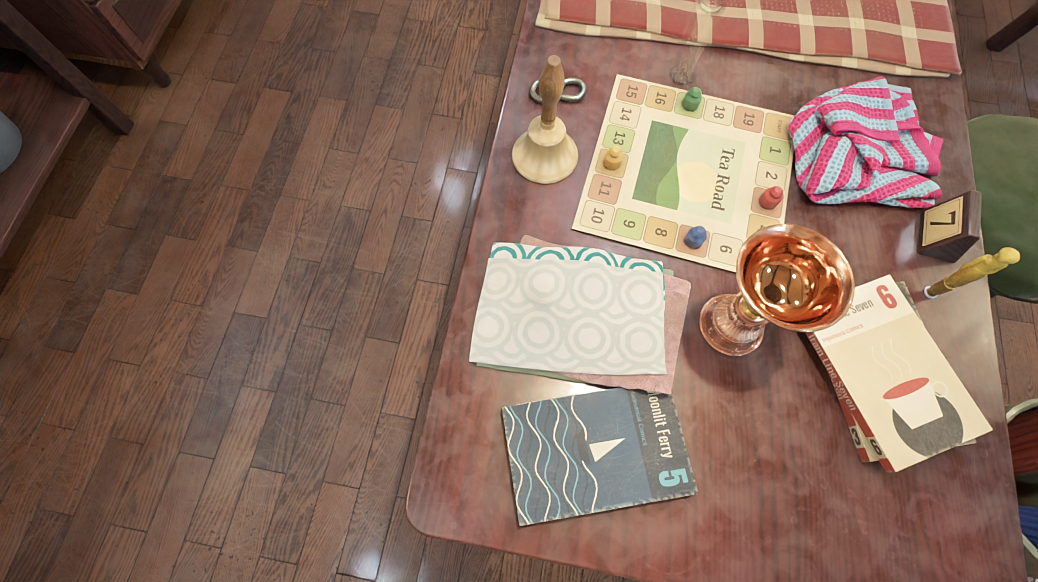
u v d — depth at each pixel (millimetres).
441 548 1021
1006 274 769
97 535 1029
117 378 1136
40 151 1172
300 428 1100
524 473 527
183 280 1215
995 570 510
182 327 1176
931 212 629
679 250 624
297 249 1243
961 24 1489
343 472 1070
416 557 1016
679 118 691
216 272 1222
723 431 556
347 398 1123
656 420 545
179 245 1246
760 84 715
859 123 637
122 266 1227
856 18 745
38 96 1225
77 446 1087
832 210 648
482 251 628
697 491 522
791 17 745
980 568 511
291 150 1339
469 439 553
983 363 581
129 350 1157
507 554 1018
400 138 1353
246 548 1021
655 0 756
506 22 1490
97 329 1174
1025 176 799
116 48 1220
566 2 752
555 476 526
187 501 1050
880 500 532
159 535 1029
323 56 1446
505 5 1512
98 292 1205
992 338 591
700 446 550
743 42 727
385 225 1265
